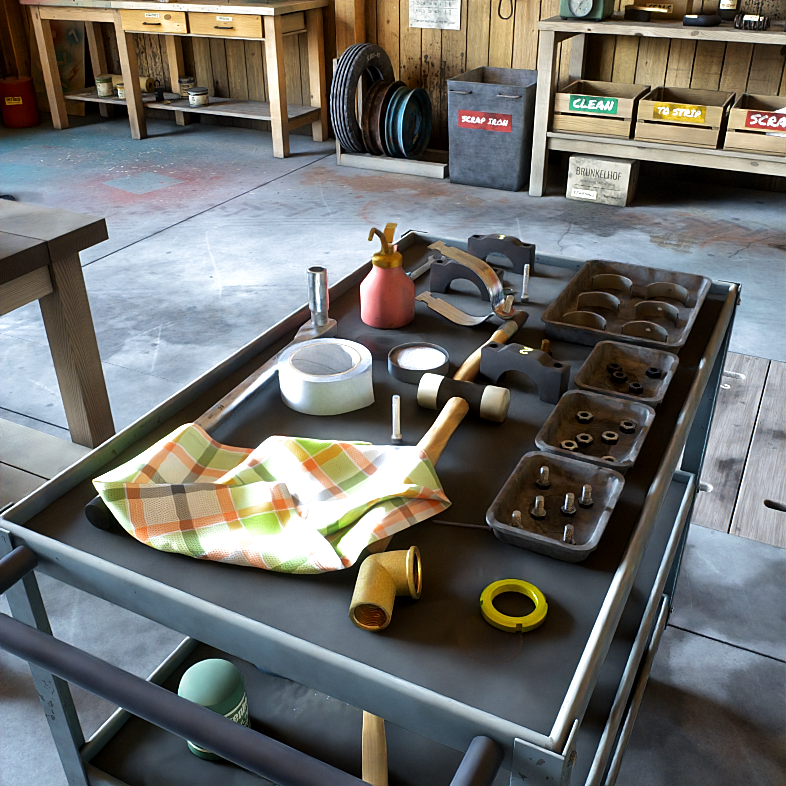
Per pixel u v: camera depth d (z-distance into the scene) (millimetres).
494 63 4860
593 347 1105
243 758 570
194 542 745
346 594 710
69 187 4631
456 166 4577
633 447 855
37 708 1596
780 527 2053
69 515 804
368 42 5154
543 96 4169
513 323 1122
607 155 4173
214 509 785
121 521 762
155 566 741
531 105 4334
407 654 652
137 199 4424
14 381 2715
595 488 826
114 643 1739
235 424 945
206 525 768
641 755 1500
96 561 722
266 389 1014
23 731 1550
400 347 1071
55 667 640
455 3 4796
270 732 999
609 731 977
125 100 5637
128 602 719
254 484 818
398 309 1144
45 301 1697
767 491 2180
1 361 2836
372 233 980
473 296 1253
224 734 580
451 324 1169
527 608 694
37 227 1602
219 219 4125
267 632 650
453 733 596
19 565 739
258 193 4499
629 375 1031
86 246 1623
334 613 691
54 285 1661
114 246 3804
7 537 759
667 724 1557
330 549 722
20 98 5843
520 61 4787
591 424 933
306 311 1183
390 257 1130
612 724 986
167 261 3636
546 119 4215
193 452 868
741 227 3984
